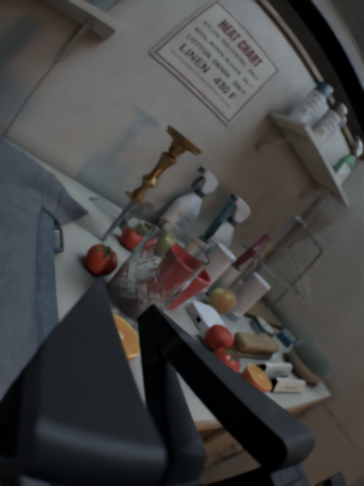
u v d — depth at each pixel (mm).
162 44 647
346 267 1024
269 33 718
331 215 1164
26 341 237
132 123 760
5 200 397
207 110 822
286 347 926
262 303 1143
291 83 861
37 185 531
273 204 1152
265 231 1222
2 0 323
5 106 573
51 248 413
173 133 510
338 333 935
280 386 559
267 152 995
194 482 71
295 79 856
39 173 586
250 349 594
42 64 554
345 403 776
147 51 649
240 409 64
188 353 85
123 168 828
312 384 776
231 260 713
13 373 193
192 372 81
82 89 646
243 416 62
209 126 856
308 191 1195
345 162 1027
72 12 433
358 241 1026
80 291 402
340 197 1040
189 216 904
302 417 863
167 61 684
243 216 896
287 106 912
